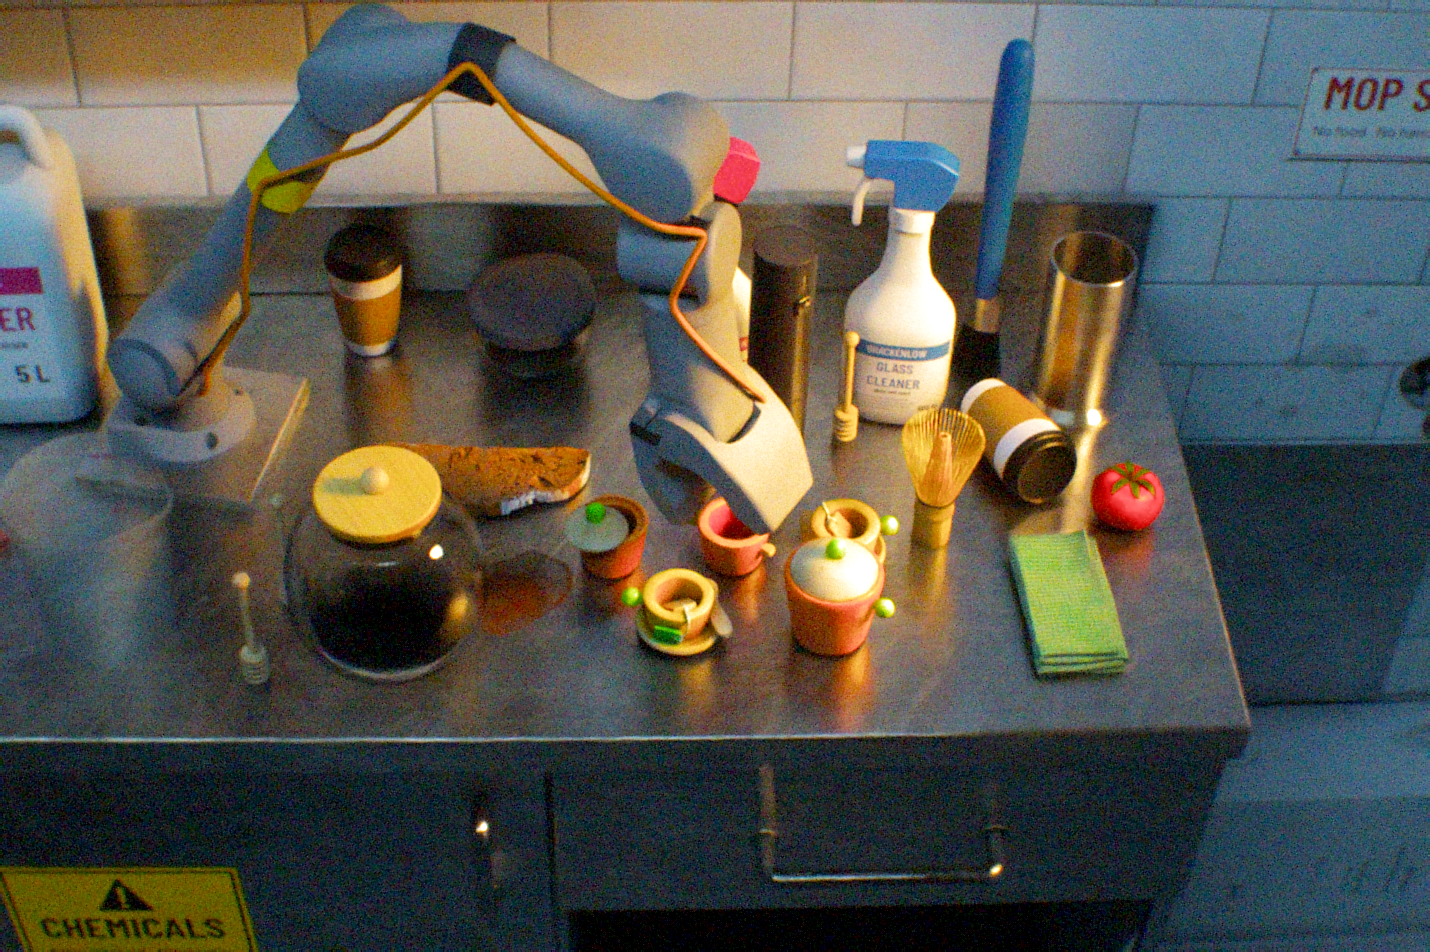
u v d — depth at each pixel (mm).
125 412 1809
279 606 1720
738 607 1735
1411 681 2474
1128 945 1968
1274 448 2196
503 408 1888
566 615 1723
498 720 1647
